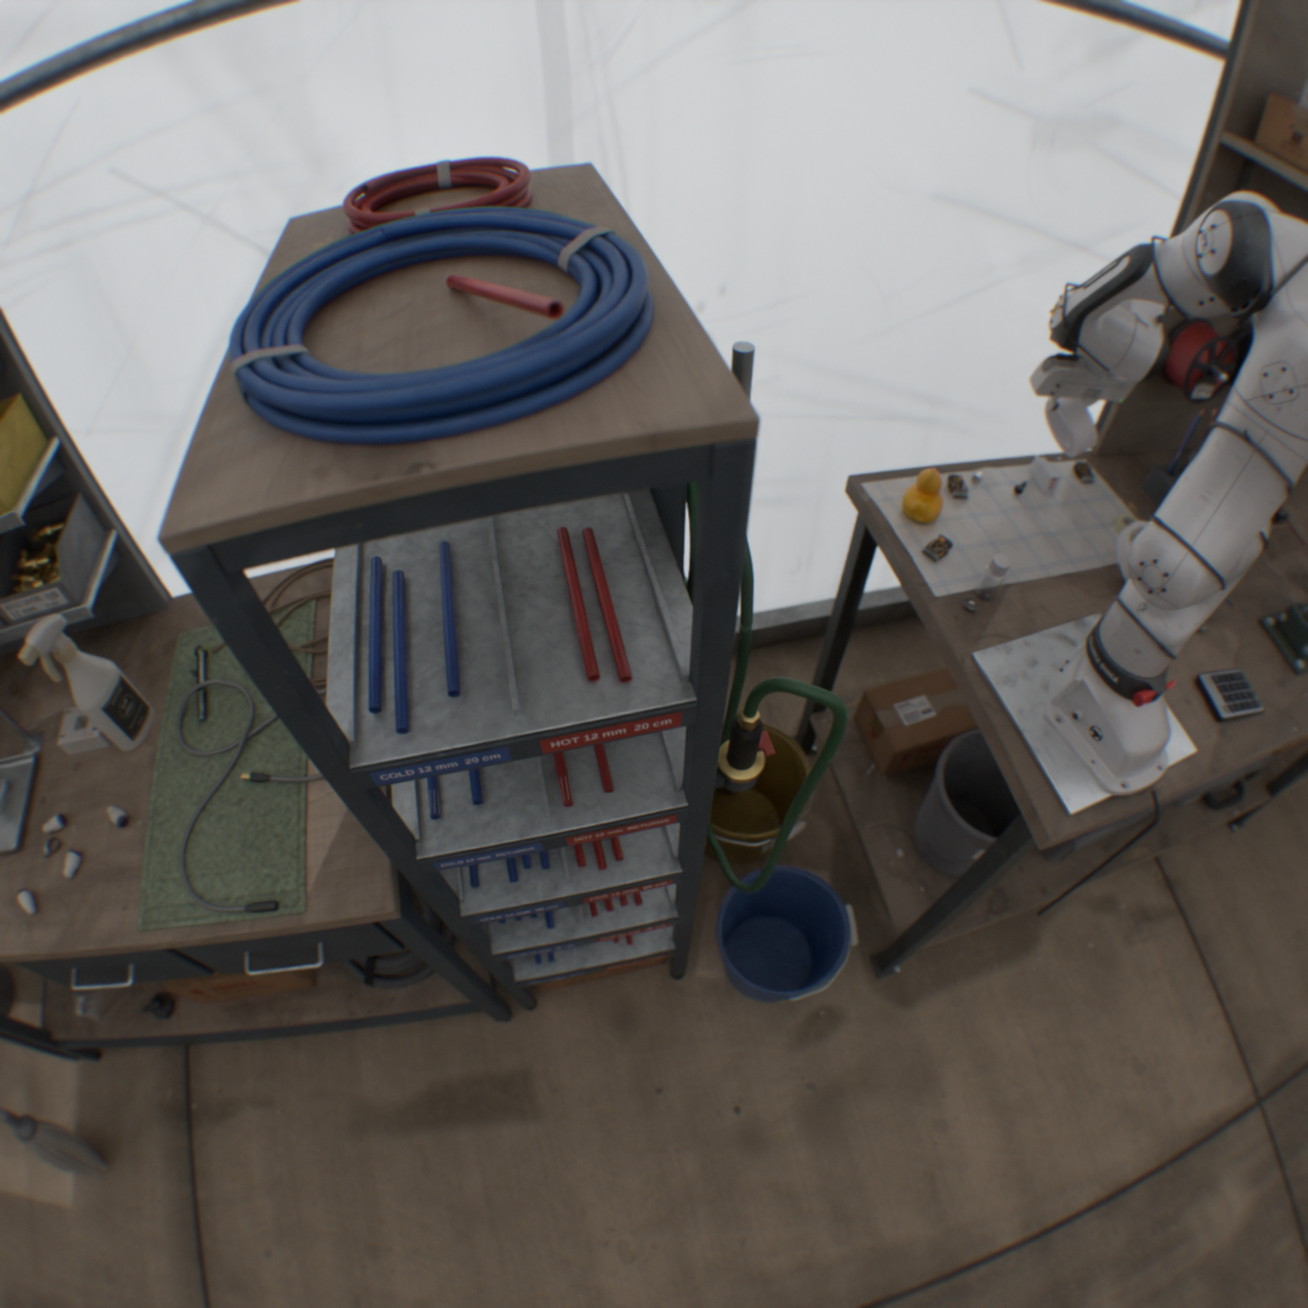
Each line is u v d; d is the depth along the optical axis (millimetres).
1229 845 1705
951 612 1079
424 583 758
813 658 2150
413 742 644
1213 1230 1102
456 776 870
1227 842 1711
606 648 700
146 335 1072
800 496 1802
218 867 854
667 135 1043
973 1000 1541
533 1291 1197
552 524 804
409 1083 1472
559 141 1013
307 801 917
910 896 1512
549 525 803
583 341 422
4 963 1568
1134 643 789
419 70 865
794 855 1791
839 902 1467
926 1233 1230
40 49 619
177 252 978
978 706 992
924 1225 1241
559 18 845
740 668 906
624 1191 1332
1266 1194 1119
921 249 1294
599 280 525
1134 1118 1314
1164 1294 1036
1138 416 1255
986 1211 1242
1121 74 972
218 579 425
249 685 1026
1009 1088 1405
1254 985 1455
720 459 447
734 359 719
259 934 821
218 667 1048
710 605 560
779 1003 1573
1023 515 1200
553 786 860
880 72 979
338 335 519
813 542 1951
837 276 1318
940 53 952
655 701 663
